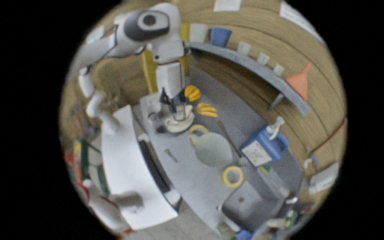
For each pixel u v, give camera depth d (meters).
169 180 0.911
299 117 0.252
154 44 0.137
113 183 0.300
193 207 0.302
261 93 0.399
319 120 0.145
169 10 0.073
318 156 0.146
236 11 0.189
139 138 1.165
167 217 0.288
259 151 0.387
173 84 0.233
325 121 0.109
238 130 0.638
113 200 0.117
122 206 0.140
